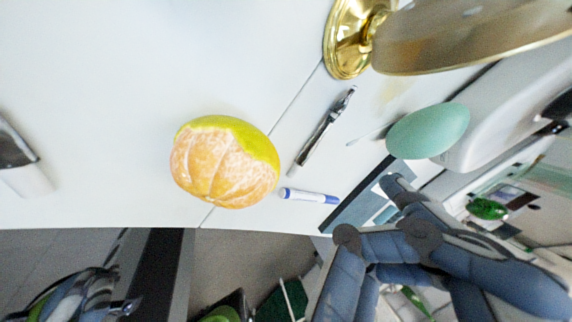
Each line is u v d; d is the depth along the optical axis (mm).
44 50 78
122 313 273
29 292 1115
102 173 110
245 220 204
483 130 210
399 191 111
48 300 230
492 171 380
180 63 94
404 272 90
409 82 187
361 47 119
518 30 59
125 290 501
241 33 98
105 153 104
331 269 84
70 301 210
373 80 163
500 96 201
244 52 103
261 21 99
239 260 2055
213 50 97
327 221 306
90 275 232
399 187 112
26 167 90
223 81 107
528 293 58
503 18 58
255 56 107
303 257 3069
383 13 105
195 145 75
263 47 106
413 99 209
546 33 60
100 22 79
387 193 118
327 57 123
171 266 611
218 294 2291
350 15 108
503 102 198
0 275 997
